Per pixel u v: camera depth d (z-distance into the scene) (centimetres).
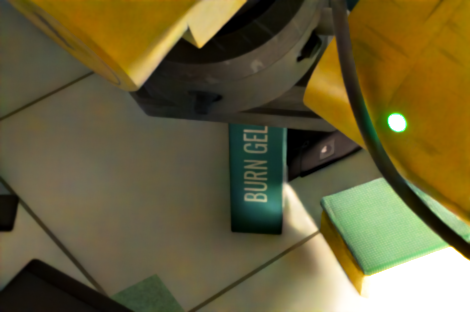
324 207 72.0
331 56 37.4
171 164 78.5
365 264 68.9
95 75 84.2
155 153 79.2
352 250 69.8
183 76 47.4
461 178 37.0
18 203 71.3
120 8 38.1
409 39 36.6
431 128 36.8
